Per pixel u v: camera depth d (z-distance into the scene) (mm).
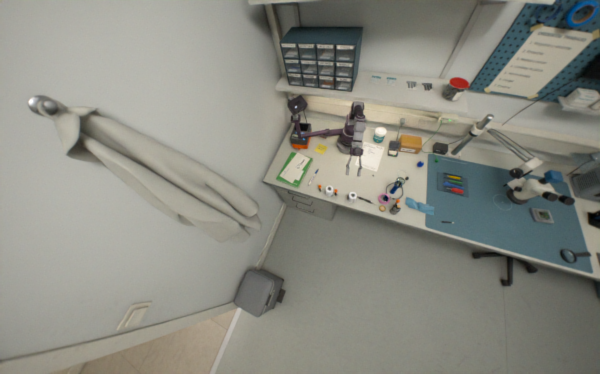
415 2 660
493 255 1320
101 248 475
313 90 933
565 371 975
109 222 482
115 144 429
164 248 668
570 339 1047
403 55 834
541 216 825
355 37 721
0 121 280
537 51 616
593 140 780
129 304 579
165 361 1348
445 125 1006
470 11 619
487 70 737
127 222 527
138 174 430
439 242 1507
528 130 866
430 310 1286
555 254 754
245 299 1206
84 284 451
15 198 315
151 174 466
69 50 341
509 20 594
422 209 943
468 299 1279
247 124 975
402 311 1312
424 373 1117
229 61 754
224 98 779
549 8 516
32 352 365
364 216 1720
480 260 1390
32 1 279
